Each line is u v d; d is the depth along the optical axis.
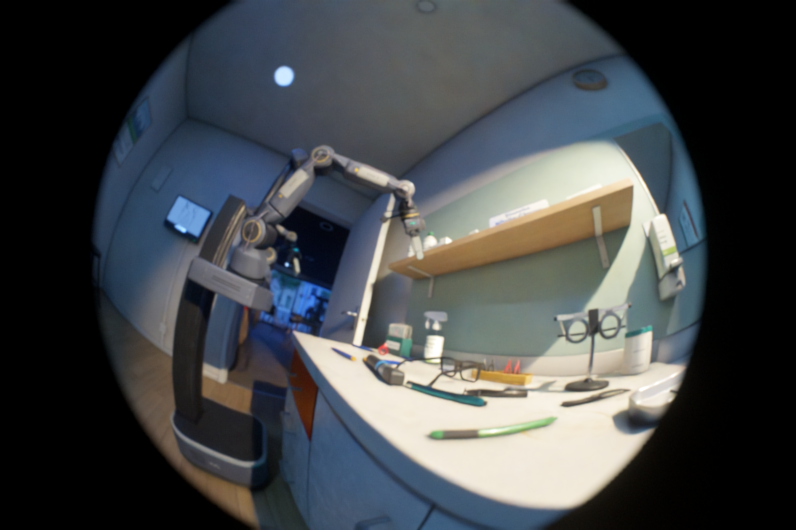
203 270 0.387
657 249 0.150
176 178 0.922
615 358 0.214
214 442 0.211
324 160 0.558
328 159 0.562
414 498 0.066
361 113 1.306
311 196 1.932
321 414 0.252
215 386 0.833
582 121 0.440
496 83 0.836
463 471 0.060
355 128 1.459
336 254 4.526
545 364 0.392
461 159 1.172
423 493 0.055
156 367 0.362
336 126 1.446
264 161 1.639
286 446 0.391
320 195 1.999
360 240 1.620
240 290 0.453
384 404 0.182
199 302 0.441
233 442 0.293
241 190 1.455
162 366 0.444
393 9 0.428
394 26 0.568
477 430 0.108
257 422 0.545
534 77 0.660
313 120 1.378
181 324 0.363
